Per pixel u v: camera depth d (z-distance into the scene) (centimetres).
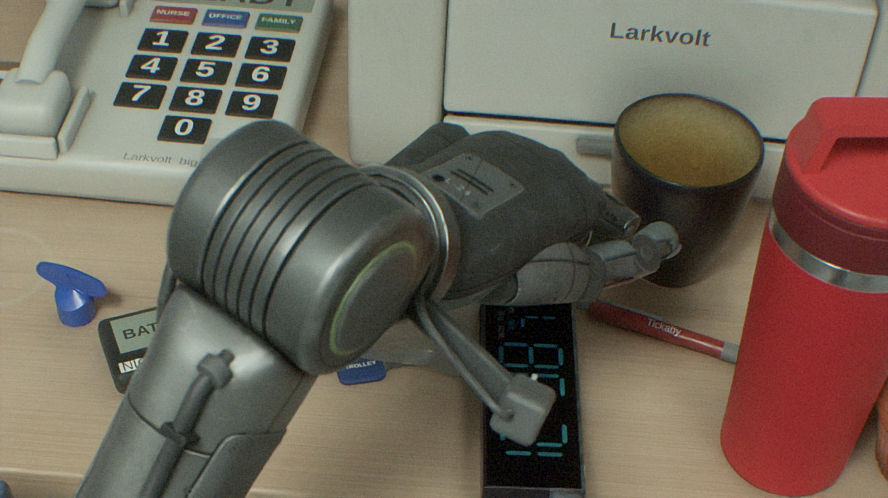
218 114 92.7
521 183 66.2
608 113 88.9
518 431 56.2
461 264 62.6
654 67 85.8
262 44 96.9
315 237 52.0
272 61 96.1
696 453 80.5
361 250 51.8
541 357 81.9
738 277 88.7
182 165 89.9
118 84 94.8
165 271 57.6
